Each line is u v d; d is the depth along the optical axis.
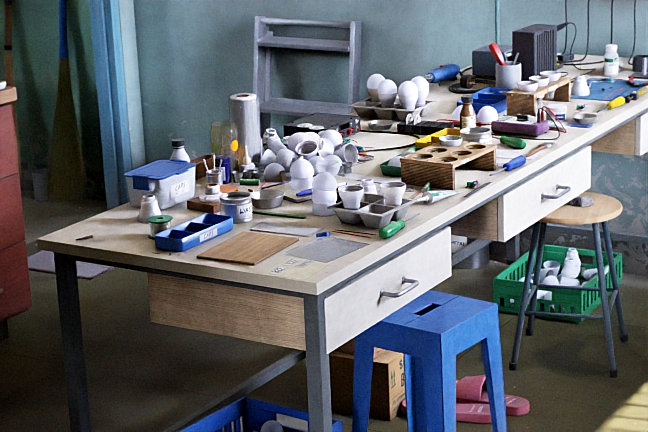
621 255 5.129
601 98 4.464
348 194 3.320
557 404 4.247
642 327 4.792
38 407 4.384
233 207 3.379
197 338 4.866
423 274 3.391
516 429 4.099
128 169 6.237
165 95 6.178
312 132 3.949
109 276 5.513
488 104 4.304
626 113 4.310
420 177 3.621
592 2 5.108
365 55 5.630
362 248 3.176
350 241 3.226
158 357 4.721
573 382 4.392
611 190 5.250
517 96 4.255
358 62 5.599
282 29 5.794
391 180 3.688
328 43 5.639
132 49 6.170
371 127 4.211
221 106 6.042
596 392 4.316
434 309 3.740
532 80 4.331
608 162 5.229
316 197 3.413
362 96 5.683
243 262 3.105
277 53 5.835
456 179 3.673
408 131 4.148
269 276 3.030
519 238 5.489
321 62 5.740
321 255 3.142
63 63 6.332
